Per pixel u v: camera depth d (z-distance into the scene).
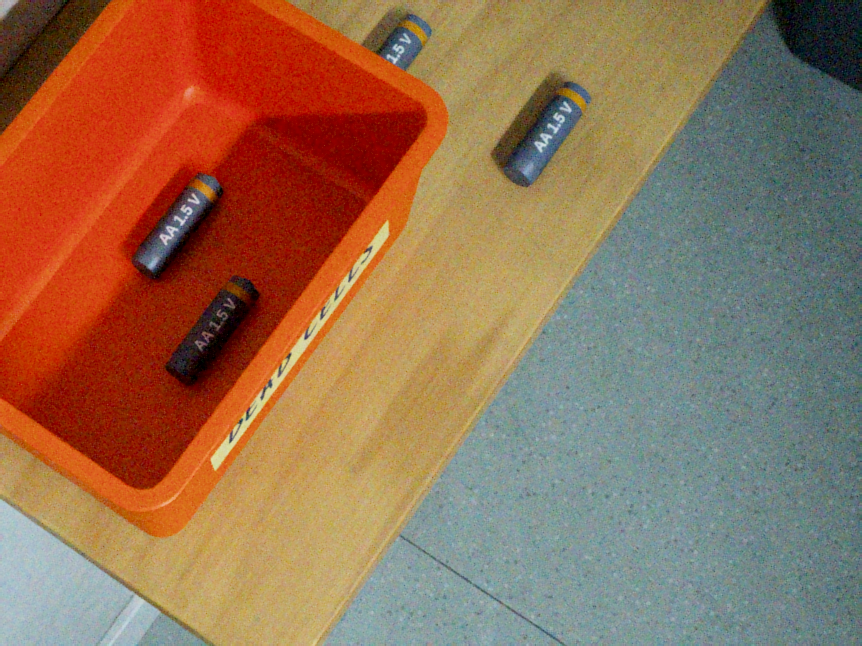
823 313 1.704
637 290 1.723
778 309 1.708
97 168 0.717
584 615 1.620
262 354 0.614
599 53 0.746
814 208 1.740
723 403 1.680
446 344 0.707
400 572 1.643
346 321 0.712
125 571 0.683
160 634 1.637
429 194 0.729
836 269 1.718
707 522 1.642
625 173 0.727
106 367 0.707
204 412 0.699
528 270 0.715
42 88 0.653
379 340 0.709
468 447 1.680
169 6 0.691
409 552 1.649
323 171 0.730
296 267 0.717
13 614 1.258
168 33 0.704
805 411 1.672
